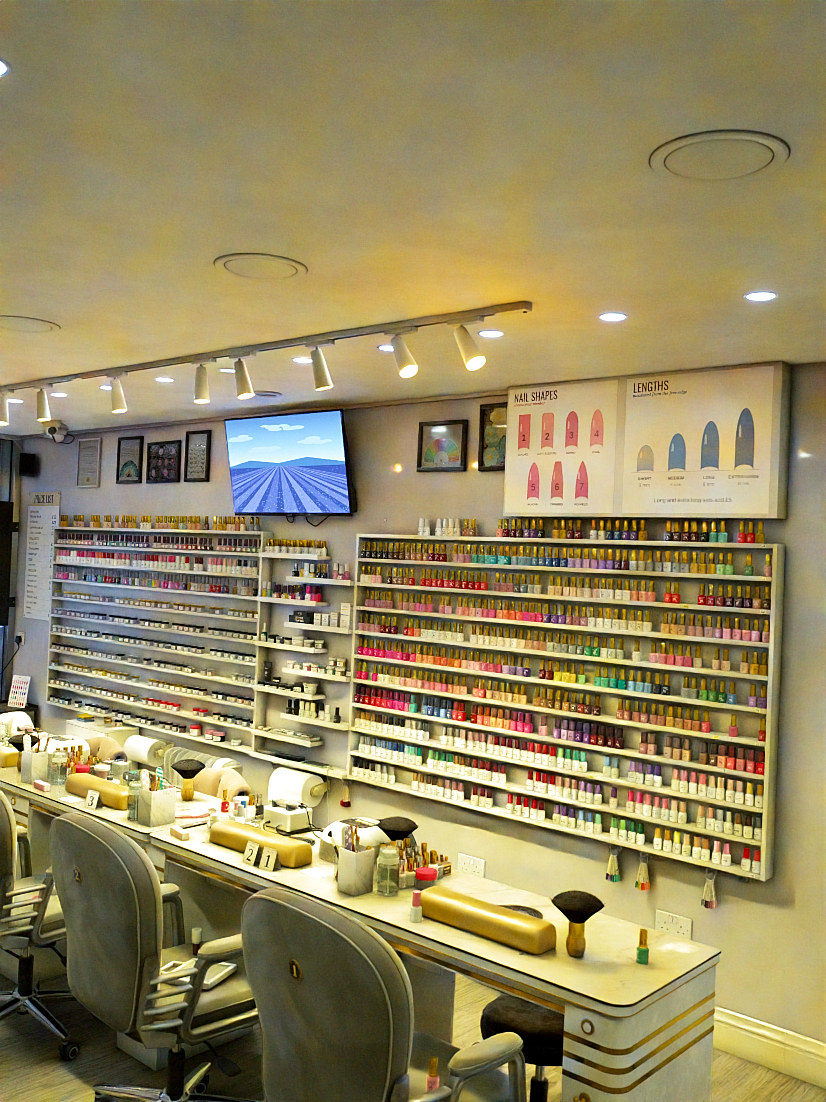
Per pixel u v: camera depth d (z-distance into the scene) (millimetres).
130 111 1733
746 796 3634
